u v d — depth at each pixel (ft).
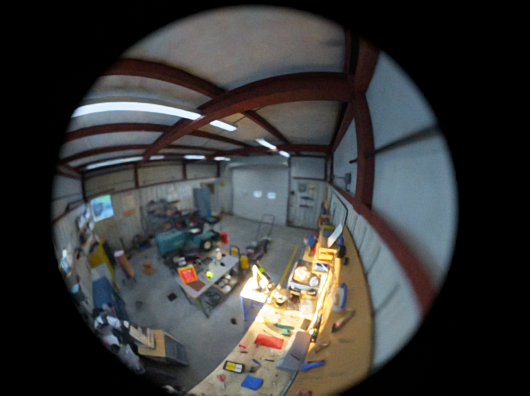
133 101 1.249
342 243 2.917
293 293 4.725
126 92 1.003
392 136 0.749
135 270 7.609
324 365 0.599
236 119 5.087
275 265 10.773
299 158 15.941
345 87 1.321
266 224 20.090
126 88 0.868
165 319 4.433
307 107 3.470
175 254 9.092
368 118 1.240
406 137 0.371
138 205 11.201
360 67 0.488
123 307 3.227
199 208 18.958
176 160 15.001
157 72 0.927
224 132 7.001
